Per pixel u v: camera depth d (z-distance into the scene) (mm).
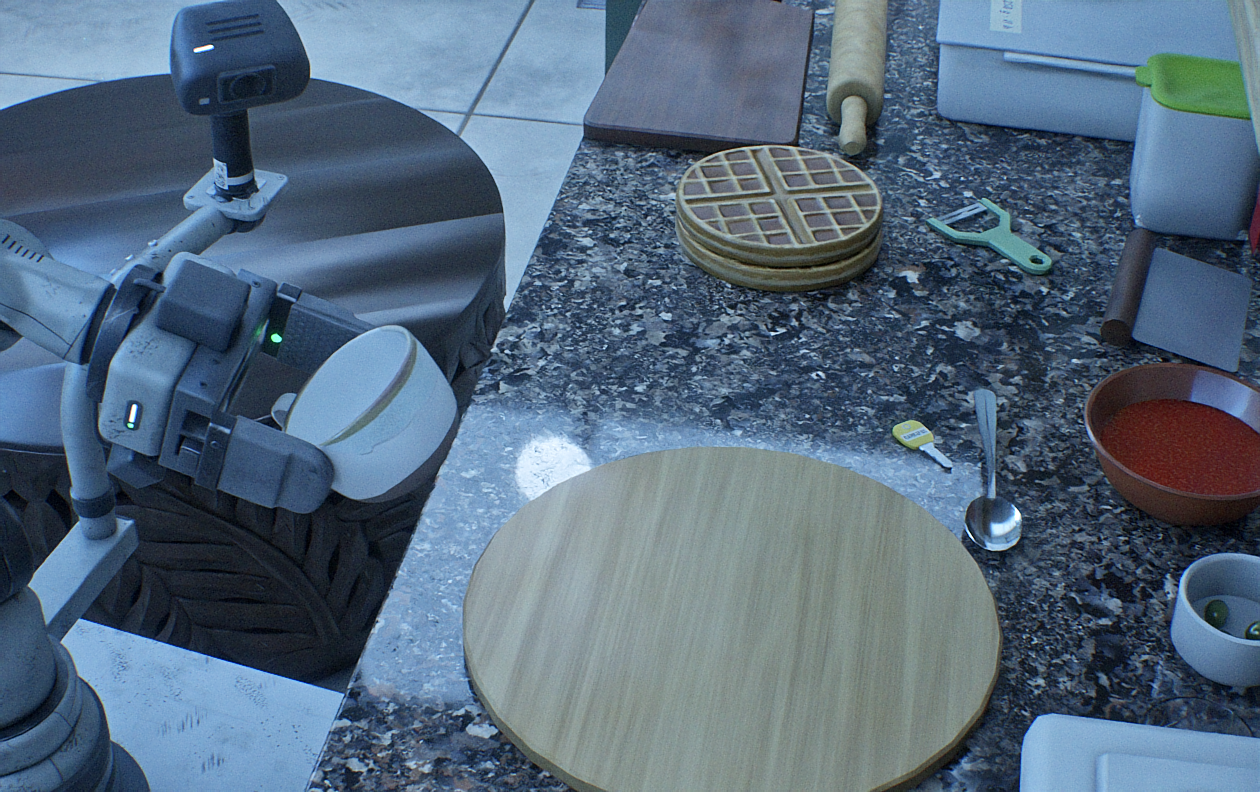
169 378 864
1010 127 1800
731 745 1131
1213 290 1566
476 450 1384
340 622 2346
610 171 1715
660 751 1127
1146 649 1223
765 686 1172
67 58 3857
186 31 1231
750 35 1908
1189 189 1611
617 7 3444
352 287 2329
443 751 1145
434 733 1157
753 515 1305
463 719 1167
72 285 892
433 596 1257
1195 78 1617
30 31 3964
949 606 1233
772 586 1246
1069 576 1281
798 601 1235
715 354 1486
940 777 1133
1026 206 1680
